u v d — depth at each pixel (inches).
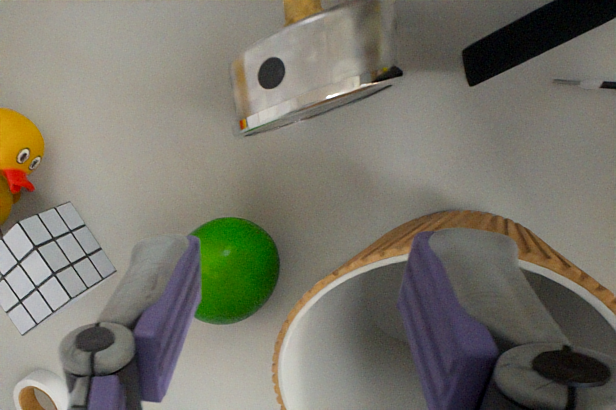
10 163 12.96
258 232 10.86
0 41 13.26
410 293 3.69
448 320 2.99
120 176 13.17
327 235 11.39
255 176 11.58
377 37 8.11
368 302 11.44
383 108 10.02
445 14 9.15
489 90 9.27
